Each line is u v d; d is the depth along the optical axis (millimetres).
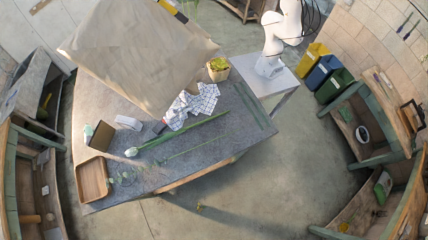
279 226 1157
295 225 1151
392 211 758
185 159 508
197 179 1334
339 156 1396
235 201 1258
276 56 733
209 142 531
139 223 1165
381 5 524
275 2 1785
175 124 554
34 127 1095
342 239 671
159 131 531
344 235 690
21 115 796
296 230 1131
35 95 1027
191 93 439
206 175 1348
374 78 804
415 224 291
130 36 174
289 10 471
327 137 1487
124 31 167
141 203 1238
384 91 748
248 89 621
